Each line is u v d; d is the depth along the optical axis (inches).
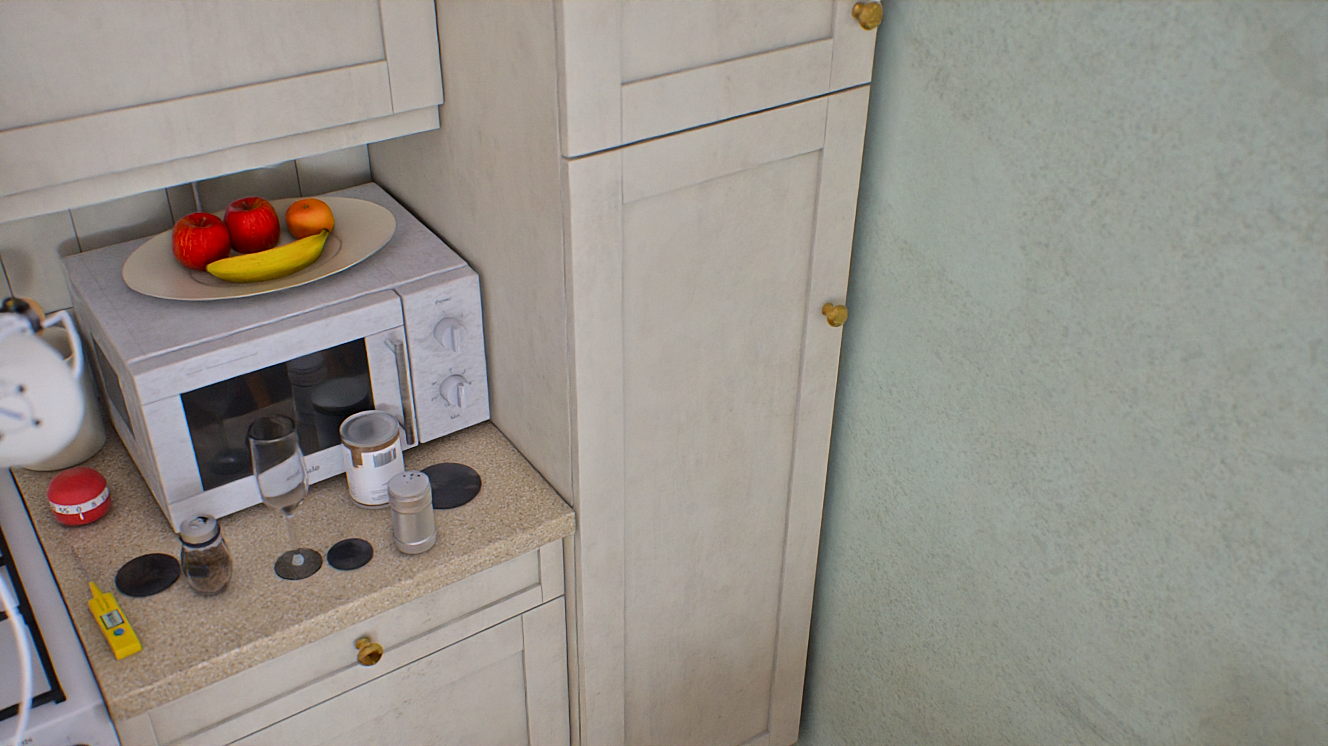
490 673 72.37
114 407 68.08
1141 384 56.67
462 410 71.19
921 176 64.29
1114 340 57.17
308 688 64.36
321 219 67.98
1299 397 50.31
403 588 62.59
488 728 74.65
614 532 69.44
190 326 62.06
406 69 62.61
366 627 65.04
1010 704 71.69
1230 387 52.83
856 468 77.01
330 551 63.73
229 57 57.72
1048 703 68.90
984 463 67.08
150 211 70.98
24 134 54.07
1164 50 50.52
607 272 59.97
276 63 59.09
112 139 56.22
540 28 53.78
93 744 57.15
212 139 58.77
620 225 59.04
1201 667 58.97
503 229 63.67
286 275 65.58
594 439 64.98
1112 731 65.36
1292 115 46.93
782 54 59.74
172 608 60.55
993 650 71.43
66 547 63.82
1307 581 52.68
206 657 58.07
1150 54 51.10
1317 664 53.56
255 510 66.52
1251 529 54.19
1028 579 67.07
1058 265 58.54
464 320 68.23
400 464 66.57
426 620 67.30
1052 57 55.19
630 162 57.59
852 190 67.13
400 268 67.38
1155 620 60.44
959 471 68.99
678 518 72.59
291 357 63.02
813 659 88.61
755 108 60.39
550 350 63.50
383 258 68.21
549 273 60.73
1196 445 55.21
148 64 55.86
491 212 64.26
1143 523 59.15
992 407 65.21
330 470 67.78
